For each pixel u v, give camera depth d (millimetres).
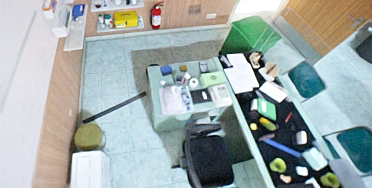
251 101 1771
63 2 2249
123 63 2985
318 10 2660
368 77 2744
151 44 3238
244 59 2094
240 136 2238
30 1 1391
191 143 1813
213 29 3471
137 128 2330
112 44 3242
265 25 2390
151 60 3020
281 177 1333
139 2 2551
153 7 2902
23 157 1104
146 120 2398
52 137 1532
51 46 1775
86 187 1469
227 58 2117
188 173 1647
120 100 2580
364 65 2900
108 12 2858
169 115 1737
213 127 1725
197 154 1744
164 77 1988
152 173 1998
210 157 1726
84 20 2385
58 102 1768
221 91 1818
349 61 2960
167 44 3236
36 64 1442
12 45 1112
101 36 3249
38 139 1315
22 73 1228
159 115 1722
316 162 1334
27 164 1131
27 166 1127
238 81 1916
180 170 2014
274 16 3590
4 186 902
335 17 2439
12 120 1055
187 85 1923
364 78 2734
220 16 3248
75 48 2084
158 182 1939
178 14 3086
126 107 2514
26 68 1287
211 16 3170
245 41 2300
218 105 1753
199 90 1866
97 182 1492
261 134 1566
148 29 3273
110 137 2256
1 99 955
